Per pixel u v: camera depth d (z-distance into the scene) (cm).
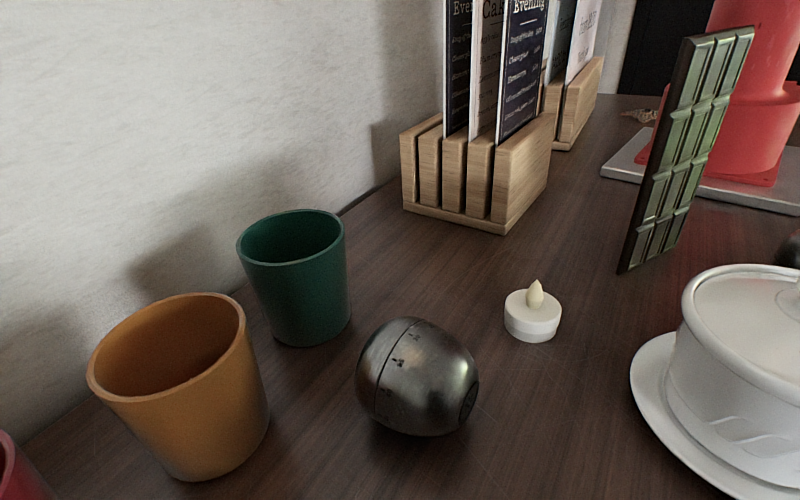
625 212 41.0
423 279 34.3
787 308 17.5
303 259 38.2
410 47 50.5
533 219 41.2
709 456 19.7
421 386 19.2
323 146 41.6
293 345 29.1
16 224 22.2
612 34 181.6
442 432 20.0
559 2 49.9
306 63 36.9
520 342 27.7
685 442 20.3
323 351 28.4
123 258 27.5
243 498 20.4
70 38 22.1
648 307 29.5
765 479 18.3
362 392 20.6
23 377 24.2
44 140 22.3
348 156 45.5
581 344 27.1
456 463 21.1
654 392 22.8
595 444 21.4
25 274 23.1
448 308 31.1
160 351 29.5
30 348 24.2
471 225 40.4
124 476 21.8
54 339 25.2
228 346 29.4
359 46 42.4
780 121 39.5
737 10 38.0
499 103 34.0
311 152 40.4
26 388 24.5
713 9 40.6
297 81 36.6
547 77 53.5
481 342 28.0
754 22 37.4
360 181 48.6
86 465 22.5
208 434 21.1
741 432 17.9
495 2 33.9
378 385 19.9
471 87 34.7
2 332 22.8
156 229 29.0
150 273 29.4
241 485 21.0
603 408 23.1
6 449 24.4
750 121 39.6
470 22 36.5
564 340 27.5
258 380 26.6
